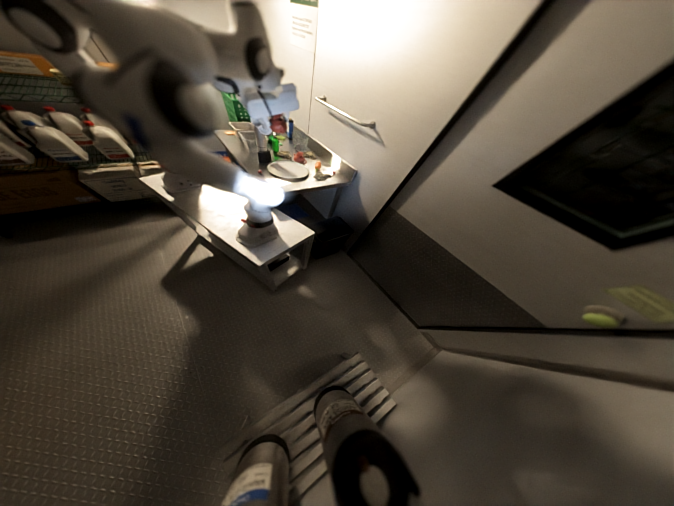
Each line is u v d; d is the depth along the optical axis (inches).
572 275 22.94
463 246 32.54
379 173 38.28
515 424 23.69
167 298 49.34
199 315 48.04
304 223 62.11
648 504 14.00
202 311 48.78
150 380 38.56
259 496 19.96
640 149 151.10
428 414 31.67
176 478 31.36
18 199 47.70
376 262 58.29
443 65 22.19
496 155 23.18
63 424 32.95
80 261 51.58
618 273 19.90
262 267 32.35
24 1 15.51
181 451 33.30
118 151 46.73
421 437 28.18
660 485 14.53
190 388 38.83
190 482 31.35
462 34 19.77
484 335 36.87
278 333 48.56
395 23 23.95
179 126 11.26
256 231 31.27
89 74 10.11
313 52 36.66
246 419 35.90
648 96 15.86
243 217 37.20
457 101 22.77
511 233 25.91
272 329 48.92
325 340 49.45
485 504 18.10
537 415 23.48
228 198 40.08
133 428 34.04
